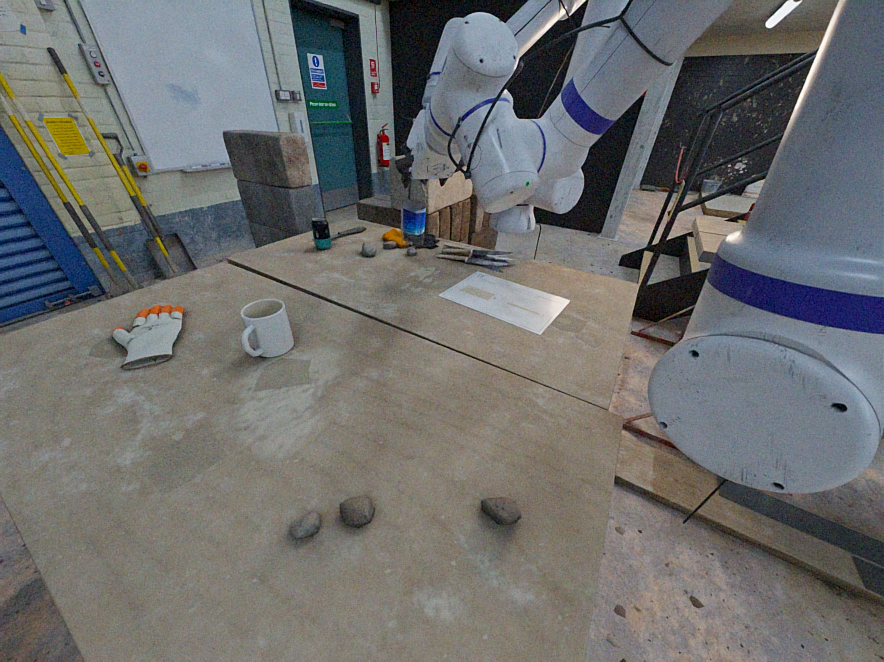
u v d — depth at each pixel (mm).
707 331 307
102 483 431
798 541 1040
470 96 481
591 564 365
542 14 954
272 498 420
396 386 594
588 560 368
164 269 2585
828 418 244
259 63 2831
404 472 454
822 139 225
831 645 860
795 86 4834
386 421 527
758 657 839
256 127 2978
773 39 4738
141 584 341
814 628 889
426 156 653
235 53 2659
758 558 1031
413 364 646
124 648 300
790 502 1184
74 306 2221
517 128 491
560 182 1086
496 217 1368
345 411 543
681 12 372
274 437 497
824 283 231
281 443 489
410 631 315
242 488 430
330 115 3885
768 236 265
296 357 657
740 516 1103
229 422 519
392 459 470
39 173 1931
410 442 495
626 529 1098
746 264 271
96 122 2140
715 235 1102
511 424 527
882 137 200
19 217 1942
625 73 434
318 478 444
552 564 365
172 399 557
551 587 347
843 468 246
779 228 256
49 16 1850
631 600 936
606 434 514
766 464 286
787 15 3866
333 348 684
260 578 348
